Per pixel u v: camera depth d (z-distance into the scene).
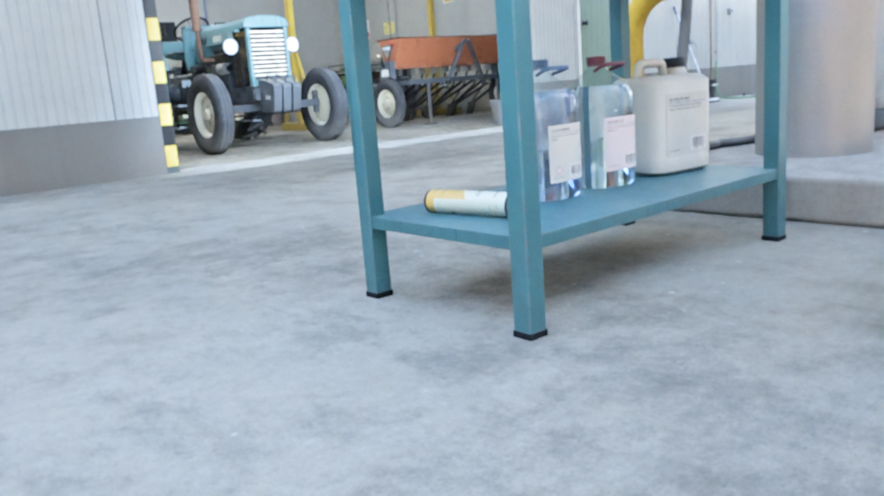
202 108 7.162
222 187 4.406
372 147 1.762
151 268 2.365
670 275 1.826
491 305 1.699
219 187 4.418
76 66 5.075
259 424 1.176
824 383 1.161
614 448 1.014
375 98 9.471
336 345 1.514
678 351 1.339
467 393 1.231
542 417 1.123
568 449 1.022
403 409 1.189
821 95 2.602
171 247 2.685
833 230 2.155
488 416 1.141
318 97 7.904
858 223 2.166
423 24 12.622
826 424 1.032
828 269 1.771
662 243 2.161
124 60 5.273
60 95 5.031
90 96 5.154
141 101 5.379
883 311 1.458
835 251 1.926
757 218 2.397
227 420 1.199
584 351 1.375
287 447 1.091
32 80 4.912
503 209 1.615
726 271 1.822
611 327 1.492
